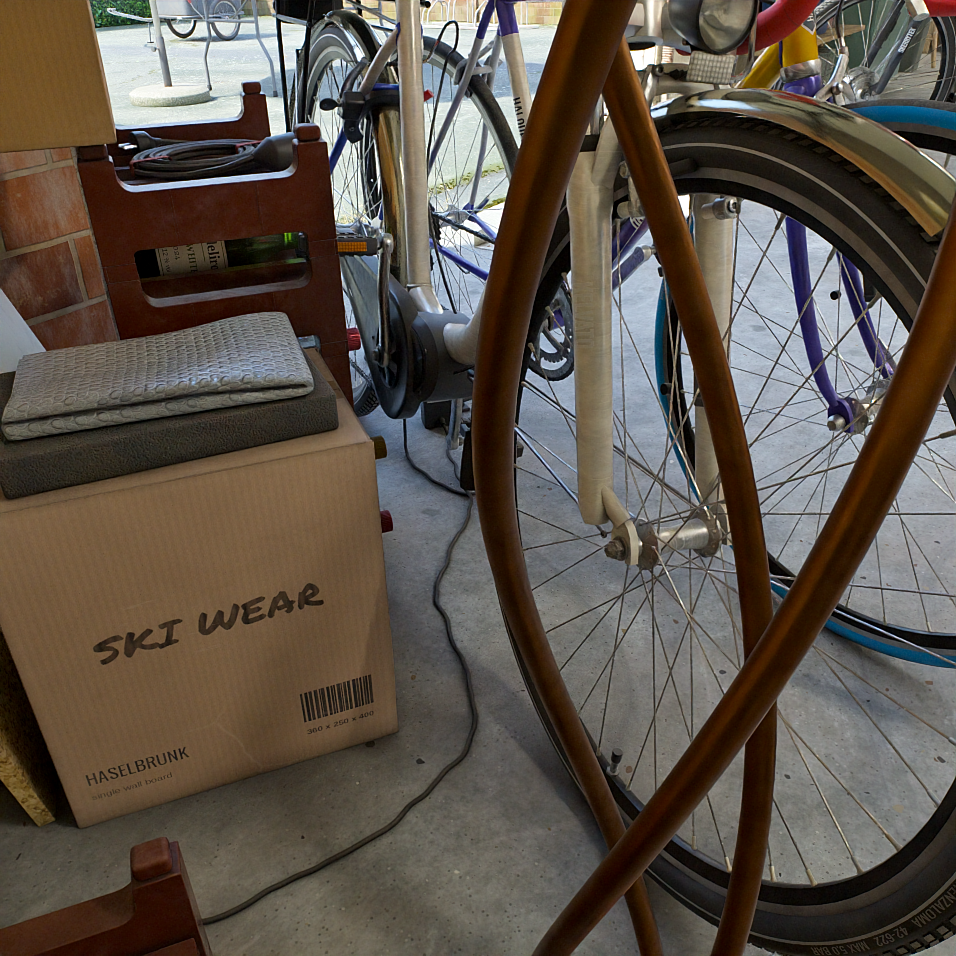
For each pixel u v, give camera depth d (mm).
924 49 6967
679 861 816
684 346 2028
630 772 991
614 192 782
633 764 1001
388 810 953
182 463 808
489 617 1224
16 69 813
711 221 770
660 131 716
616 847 382
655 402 1785
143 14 11255
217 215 949
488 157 3865
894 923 590
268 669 928
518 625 426
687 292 387
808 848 905
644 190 370
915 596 1247
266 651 915
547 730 996
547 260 894
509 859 900
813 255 2592
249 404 821
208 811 956
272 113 4997
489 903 859
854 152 542
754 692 316
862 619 1137
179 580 835
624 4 199
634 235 1250
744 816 458
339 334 1065
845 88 950
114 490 771
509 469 337
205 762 957
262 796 972
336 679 969
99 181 891
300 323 1040
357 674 977
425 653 1164
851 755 1007
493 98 1452
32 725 981
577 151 229
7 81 815
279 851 912
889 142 536
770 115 596
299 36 9308
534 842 916
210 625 874
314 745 1005
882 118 882
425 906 857
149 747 919
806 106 581
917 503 1451
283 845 918
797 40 922
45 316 1570
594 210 708
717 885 770
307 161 956
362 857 905
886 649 1113
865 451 287
